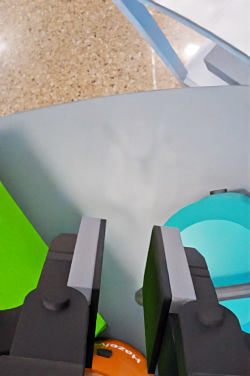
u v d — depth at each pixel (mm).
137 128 422
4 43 1219
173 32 1105
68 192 456
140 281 464
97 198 451
